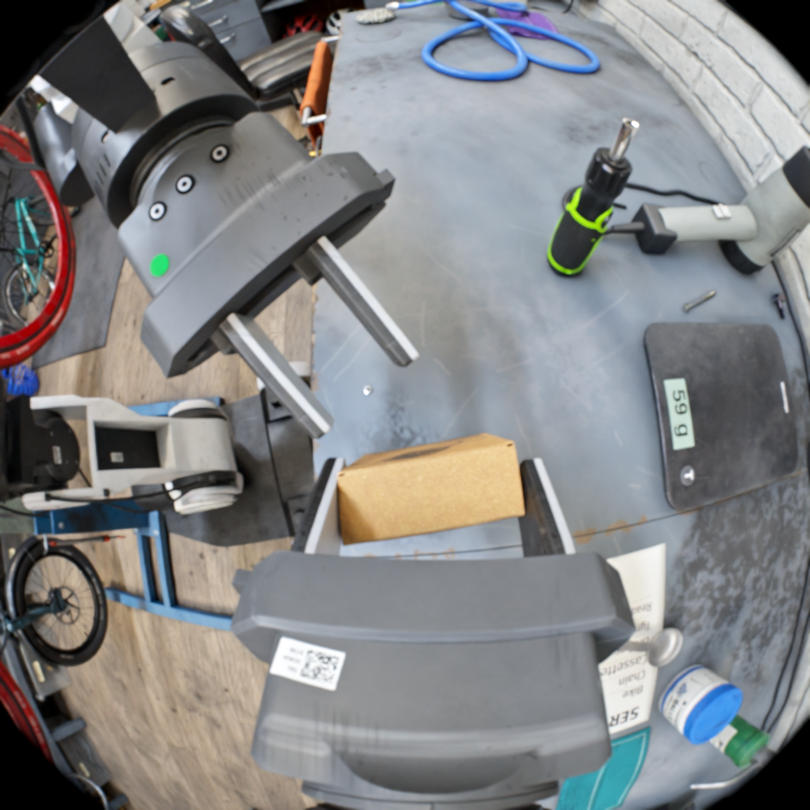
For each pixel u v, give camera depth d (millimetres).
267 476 1102
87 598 1222
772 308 301
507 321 321
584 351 311
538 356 313
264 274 128
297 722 59
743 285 309
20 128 1049
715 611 249
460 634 78
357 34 454
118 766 968
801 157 140
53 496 374
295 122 1631
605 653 88
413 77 404
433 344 322
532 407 306
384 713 62
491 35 420
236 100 113
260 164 117
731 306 306
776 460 254
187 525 1091
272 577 91
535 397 307
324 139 385
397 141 374
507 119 373
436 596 87
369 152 373
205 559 1231
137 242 113
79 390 1432
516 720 59
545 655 72
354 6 1279
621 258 325
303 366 1170
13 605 564
